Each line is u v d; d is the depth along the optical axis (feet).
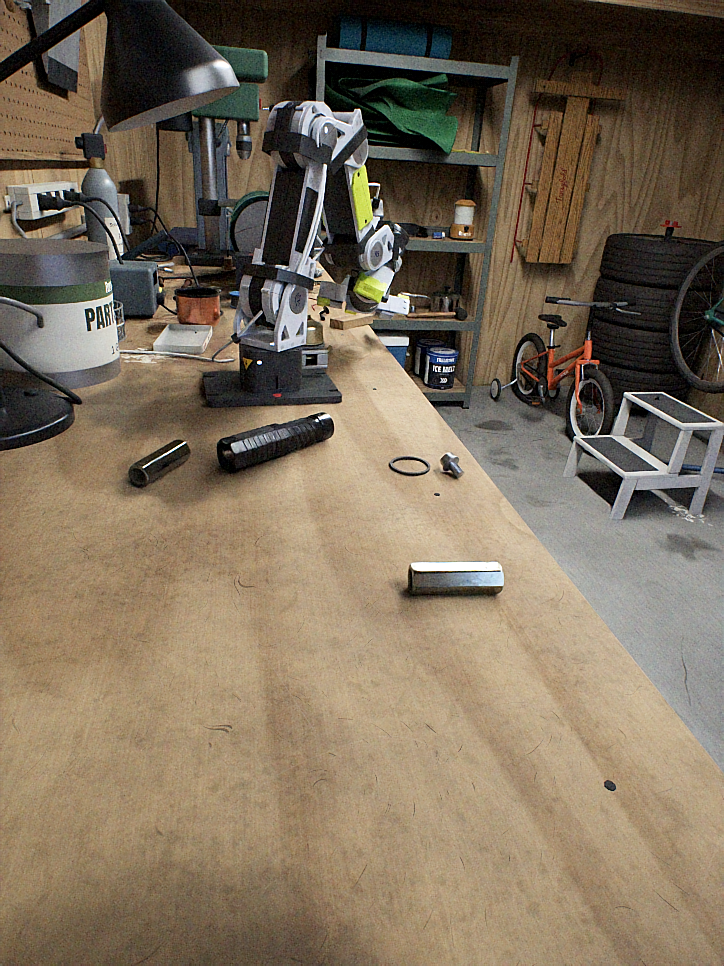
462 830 0.986
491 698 1.241
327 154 2.515
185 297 3.688
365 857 0.938
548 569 1.670
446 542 1.763
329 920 0.856
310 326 3.151
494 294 12.159
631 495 7.965
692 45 10.670
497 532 1.830
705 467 8.015
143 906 0.858
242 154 5.967
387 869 0.924
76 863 0.904
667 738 1.177
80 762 1.055
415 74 10.208
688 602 6.546
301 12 9.510
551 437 10.591
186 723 1.141
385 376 3.173
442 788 1.052
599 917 0.881
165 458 2.004
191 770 1.054
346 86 9.506
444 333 12.337
